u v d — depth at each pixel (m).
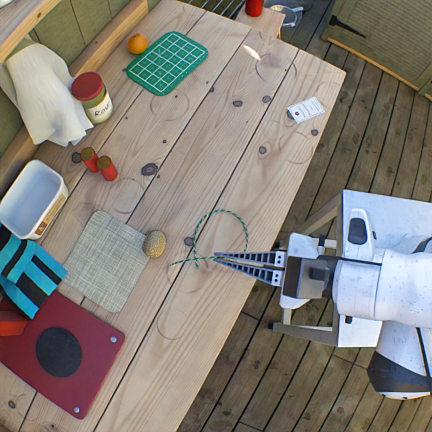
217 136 0.693
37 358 0.533
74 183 0.646
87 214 0.629
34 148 0.652
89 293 0.584
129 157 0.668
